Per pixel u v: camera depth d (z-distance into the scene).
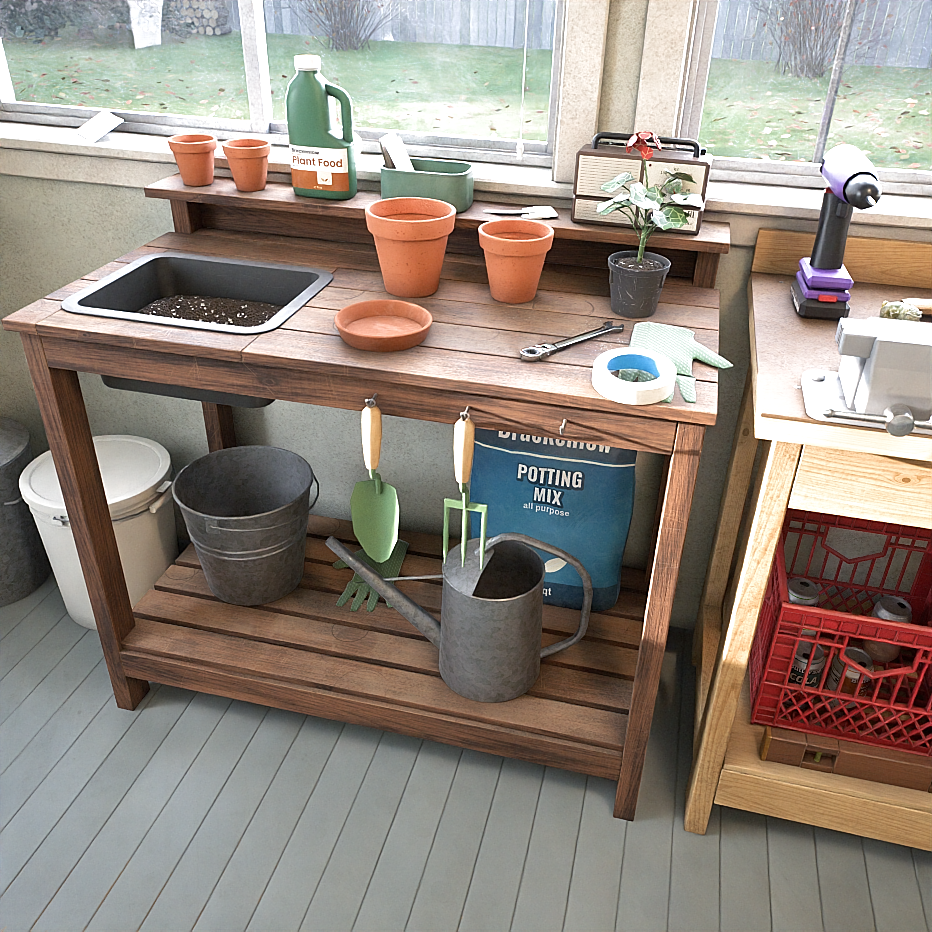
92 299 1.458
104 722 1.787
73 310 1.386
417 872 1.520
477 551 1.553
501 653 1.558
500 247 1.403
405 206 1.511
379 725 1.651
